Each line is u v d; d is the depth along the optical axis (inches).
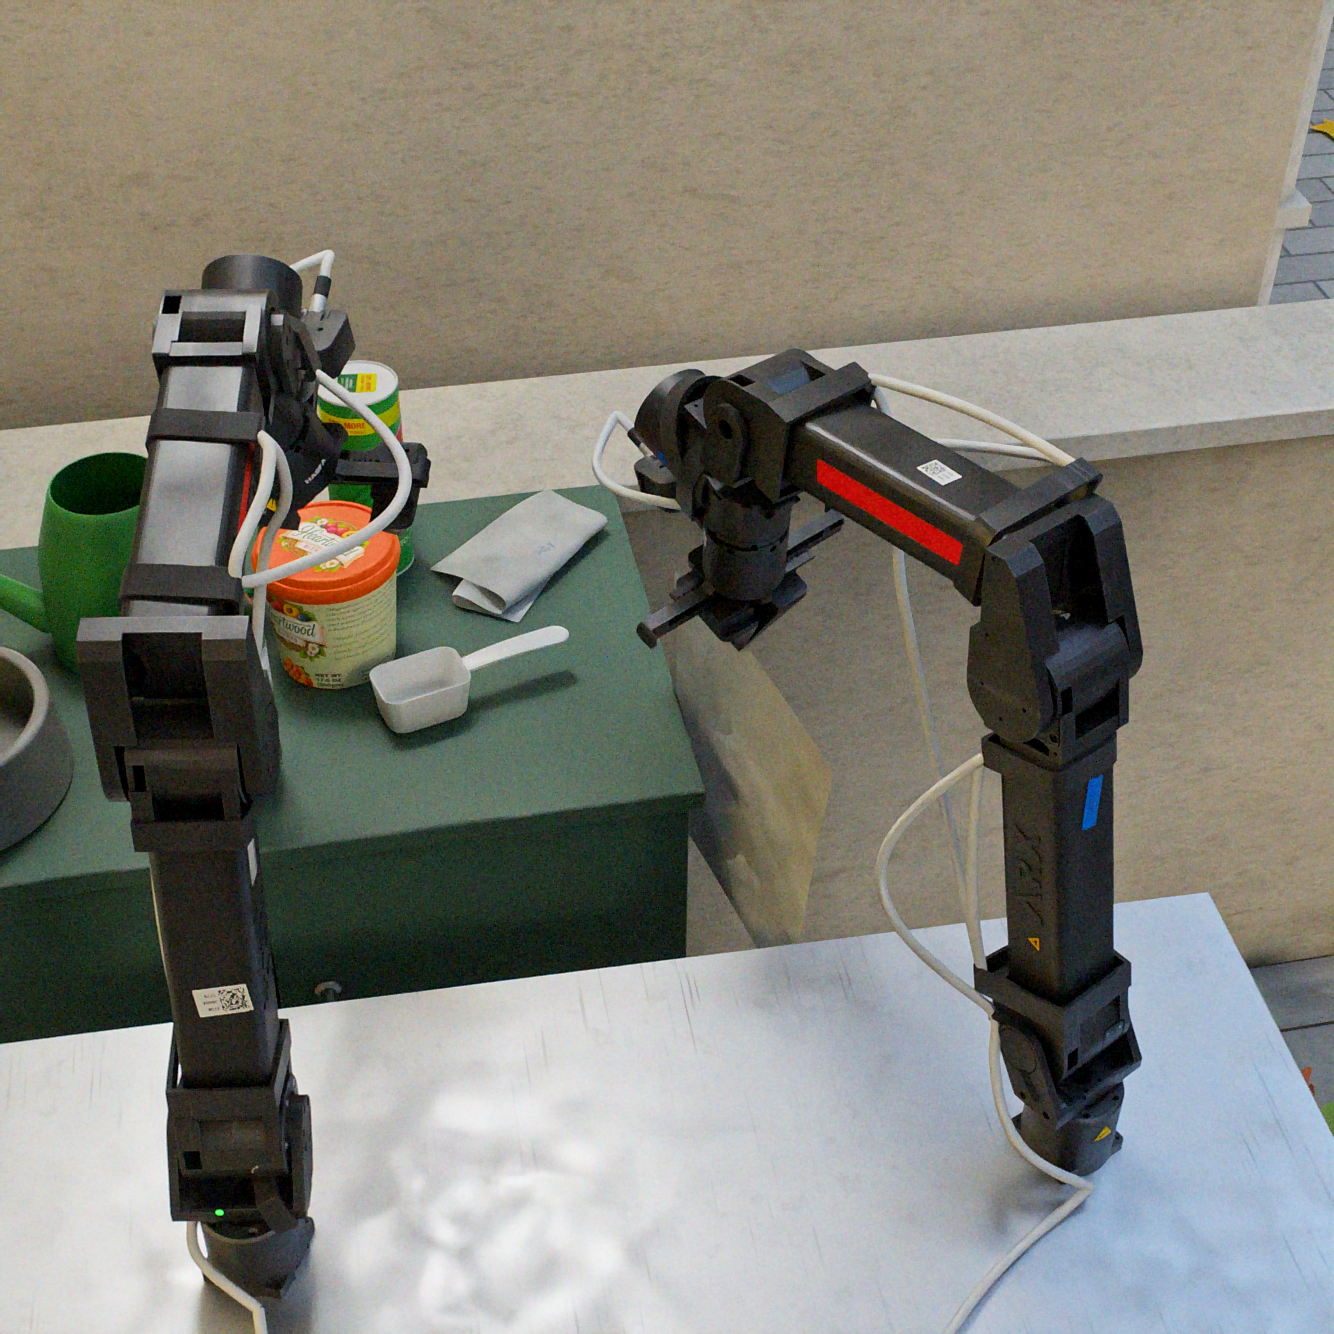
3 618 65.51
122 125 86.61
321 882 59.69
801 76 91.64
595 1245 49.72
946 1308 48.51
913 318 101.24
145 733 41.28
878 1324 48.16
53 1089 53.13
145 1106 52.75
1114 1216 50.56
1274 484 79.34
